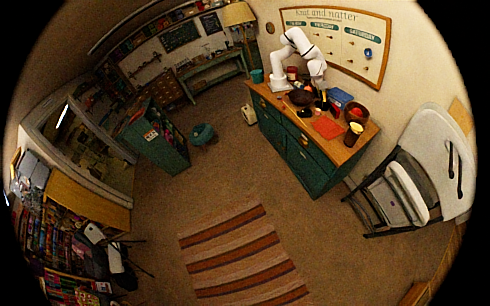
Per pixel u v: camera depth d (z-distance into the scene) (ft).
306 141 2.447
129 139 3.732
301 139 2.514
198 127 5.681
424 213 0.479
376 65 1.078
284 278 2.745
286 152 3.890
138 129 3.680
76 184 2.849
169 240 4.290
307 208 3.701
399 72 0.741
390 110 1.297
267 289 2.672
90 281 2.126
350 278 2.013
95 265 2.594
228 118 7.114
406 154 0.981
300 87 2.709
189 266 3.569
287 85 2.981
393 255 1.622
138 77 7.122
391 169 1.090
